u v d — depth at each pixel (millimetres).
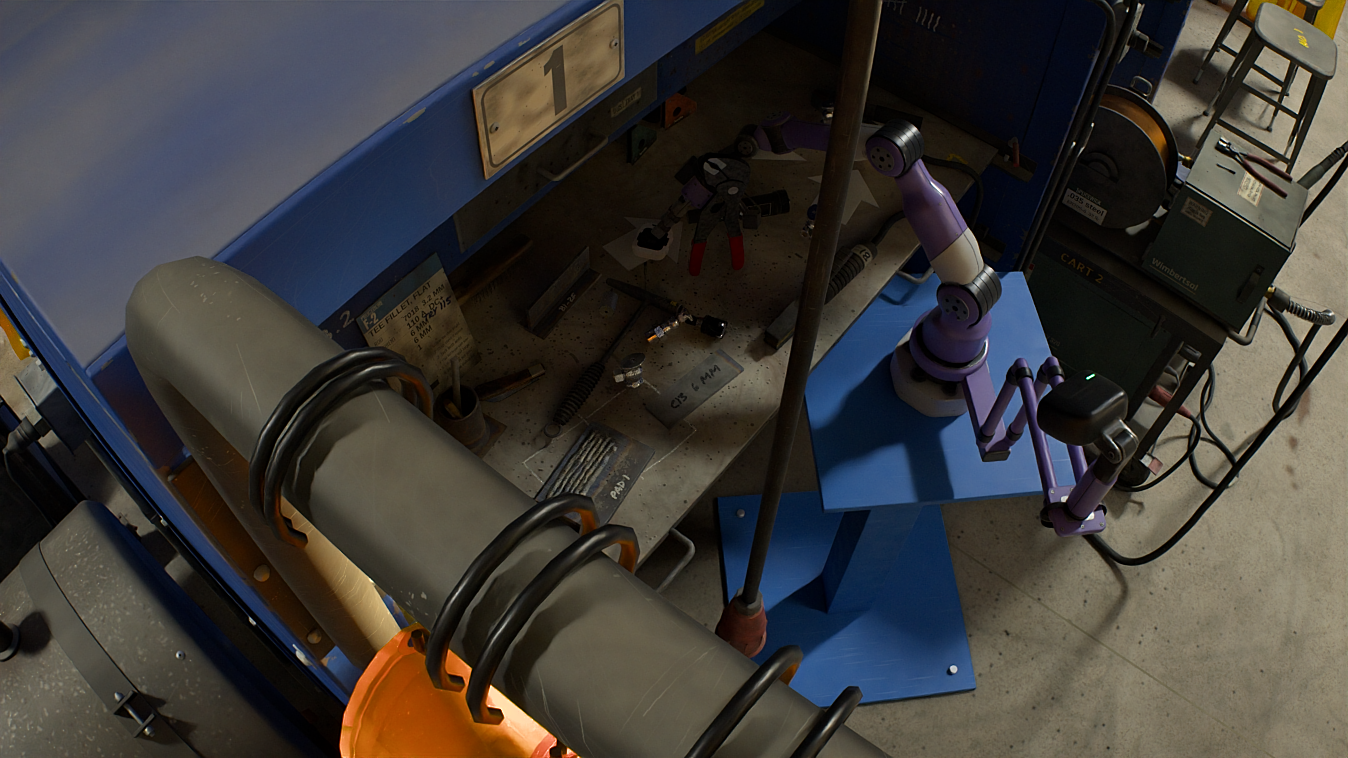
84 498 1934
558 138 1406
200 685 865
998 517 2351
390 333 1308
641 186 1679
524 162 1371
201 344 201
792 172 1708
